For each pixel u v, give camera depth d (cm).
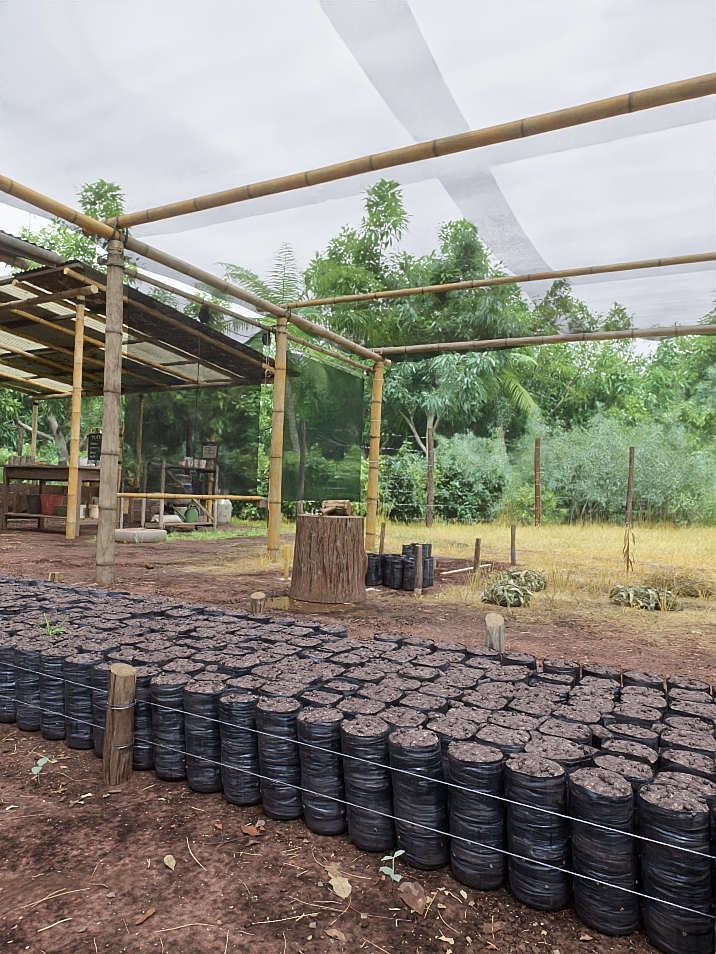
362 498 1186.7
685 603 374.4
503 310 487.0
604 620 309.3
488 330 549.9
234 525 1054.9
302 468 569.1
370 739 102.0
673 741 105.0
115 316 376.3
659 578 418.8
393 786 100.2
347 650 159.0
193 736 119.2
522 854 88.6
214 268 444.6
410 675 136.7
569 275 405.5
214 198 336.7
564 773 89.9
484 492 1316.6
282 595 351.6
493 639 165.6
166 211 355.3
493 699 122.8
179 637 167.5
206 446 462.8
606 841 83.3
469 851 92.3
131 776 124.3
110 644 152.9
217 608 205.0
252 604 205.2
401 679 135.2
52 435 3756.1
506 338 598.1
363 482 1229.0
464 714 114.3
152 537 668.7
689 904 78.6
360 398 661.3
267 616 194.2
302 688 125.8
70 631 167.4
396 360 665.2
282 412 521.2
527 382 3597.2
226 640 163.2
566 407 3470.2
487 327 538.4
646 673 141.2
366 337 606.2
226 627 178.0
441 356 2577.0
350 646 163.2
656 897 80.6
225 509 957.4
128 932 80.6
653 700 124.3
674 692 130.8
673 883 79.3
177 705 124.1
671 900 79.3
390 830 101.3
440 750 100.2
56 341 955.8
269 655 149.0
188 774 119.8
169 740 123.0
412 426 2933.9
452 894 90.6
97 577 372.0
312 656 152.2
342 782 106.5
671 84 225.4
